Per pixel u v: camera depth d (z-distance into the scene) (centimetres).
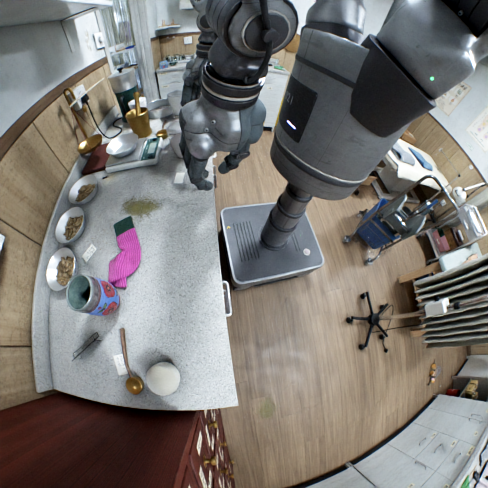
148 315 36.8
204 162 28.7
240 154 36.7
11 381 12.1
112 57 103.0
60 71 22.4
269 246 108.8
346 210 167.8
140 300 37.9
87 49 28.3
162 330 36.0
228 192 158.3
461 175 126.8
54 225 37.6
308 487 54.6
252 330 115.5
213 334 37.1
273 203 123.6
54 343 28.8
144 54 89.2
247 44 9.6
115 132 62.4
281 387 100.9
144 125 56.2
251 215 117.4
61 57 19.5
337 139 31.9
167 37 98.2
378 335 119.8
